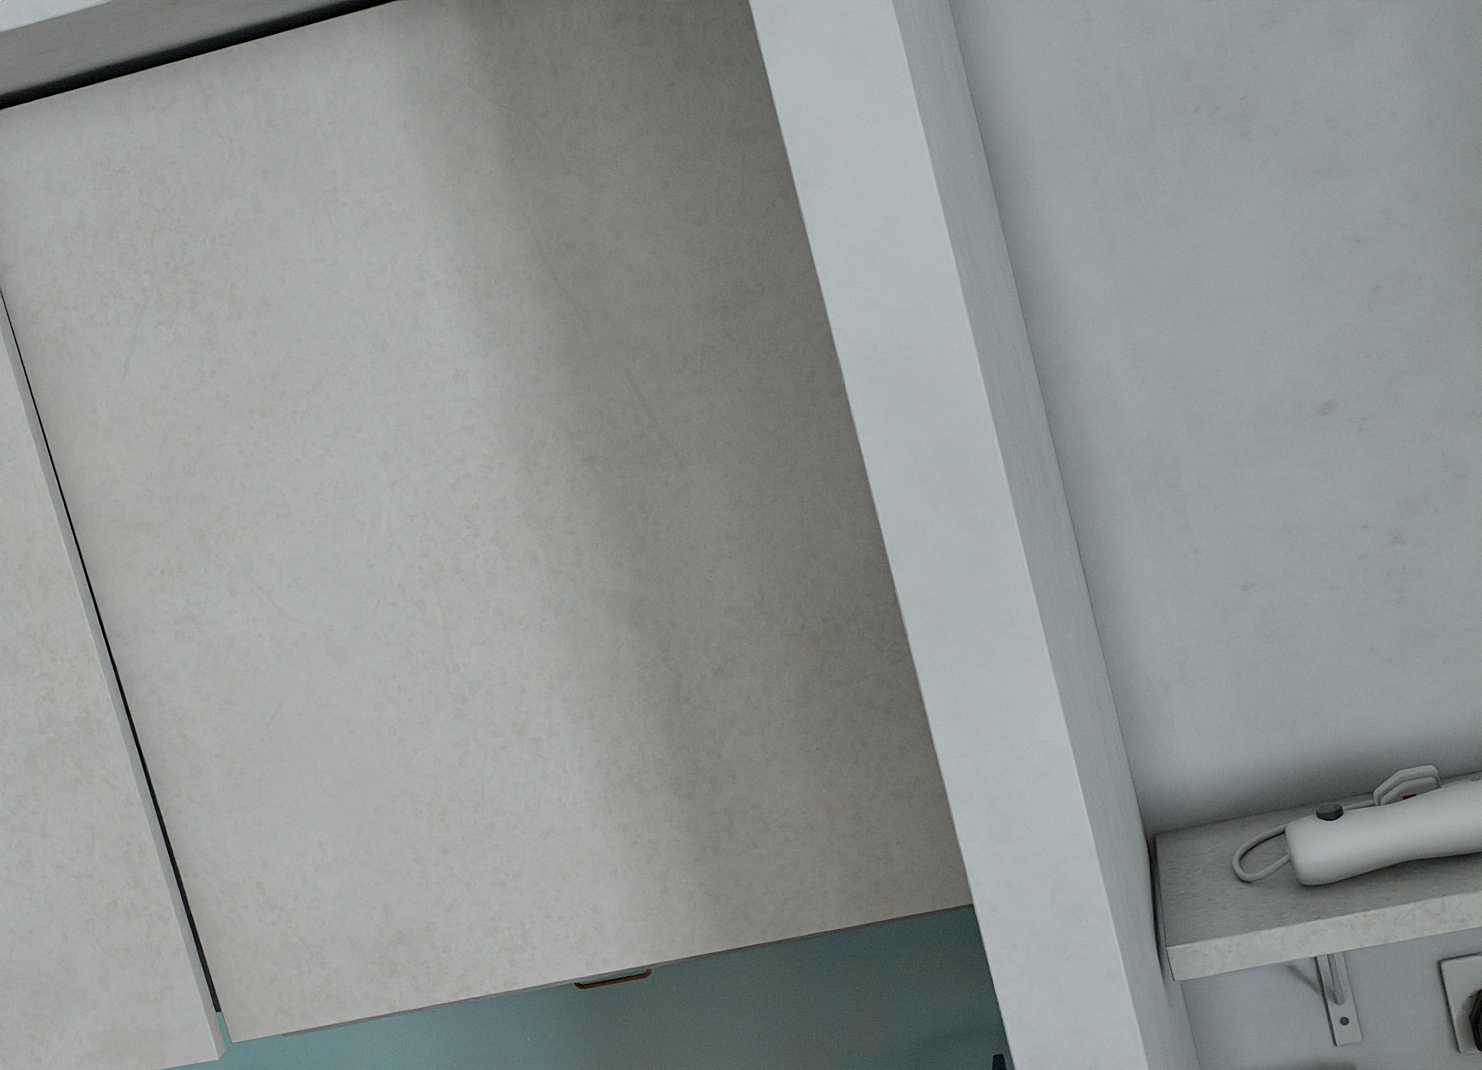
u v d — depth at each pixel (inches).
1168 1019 66.14
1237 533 75.63
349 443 65.69
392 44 63.26
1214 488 75.45
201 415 66.16
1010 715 52.03
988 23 73.59
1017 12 73.39
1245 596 76.00
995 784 52.40
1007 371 59.87
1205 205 73.73
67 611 67.21
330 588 66.63
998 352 57.97
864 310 50.71
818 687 65.10
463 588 66.05
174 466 66.59
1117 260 74.46
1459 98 71.98
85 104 64.85
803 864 66.21
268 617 67.08
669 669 65.63
